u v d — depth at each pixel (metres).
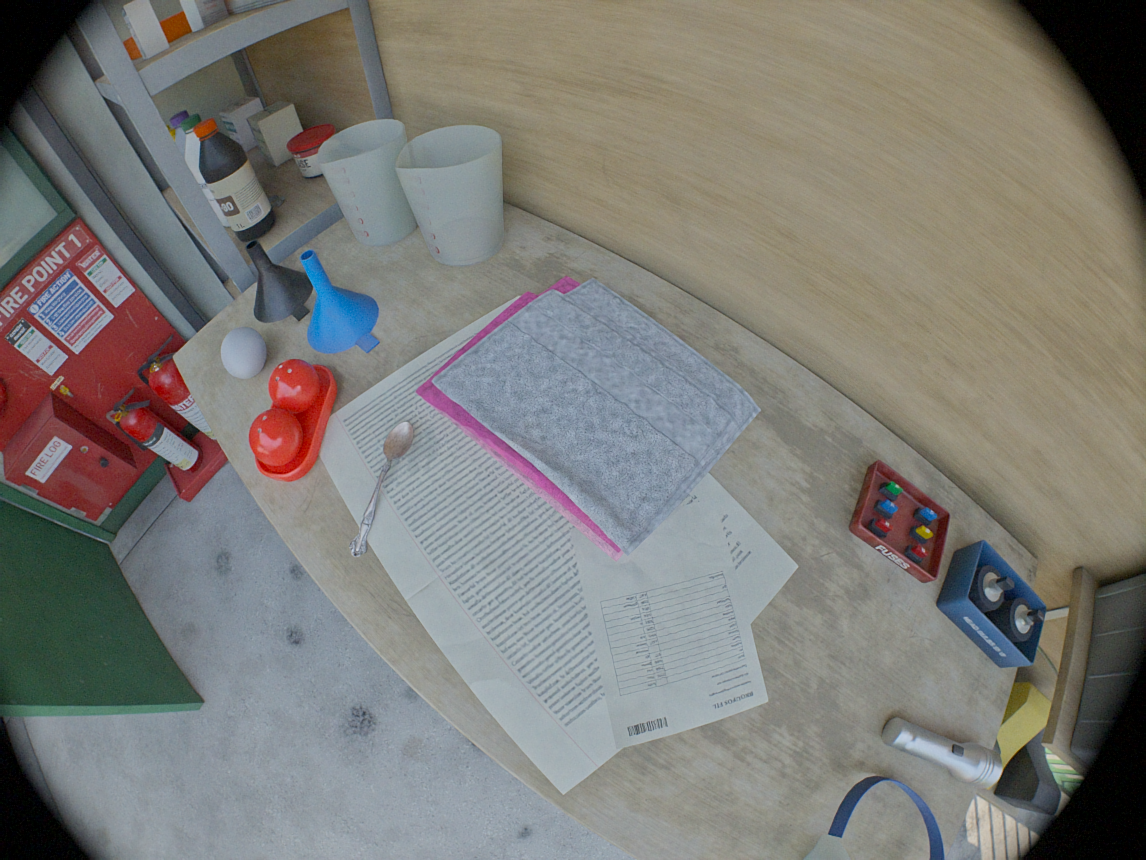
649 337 0.500
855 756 0.290
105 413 1.015
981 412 0.344
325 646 1.123
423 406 0.469
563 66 0.400
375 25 0.482
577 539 0.402
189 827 0.766
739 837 0.264
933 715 0.297
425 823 0.887
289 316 0.542
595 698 0.334
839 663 0.337
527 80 0.443
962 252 0.267
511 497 0.422
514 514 0.414
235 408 0.471
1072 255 0.186
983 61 0.153
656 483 0.403
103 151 0.636
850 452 0.445
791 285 0.438
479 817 0.906
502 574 0.387
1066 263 0.194
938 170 0.238
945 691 0.307
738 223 0.428
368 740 0.998
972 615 0.311
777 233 0.403
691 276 0.534
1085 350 0.214
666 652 0.352
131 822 0.721
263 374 0.495
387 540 0.399
